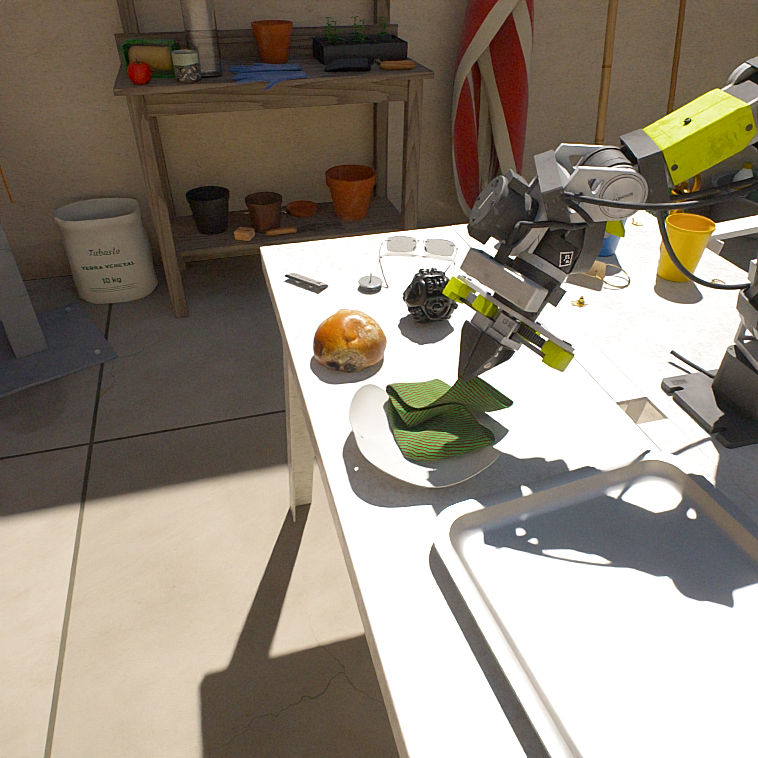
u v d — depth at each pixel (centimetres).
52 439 176.2
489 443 64.6
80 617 131.2
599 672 49.2
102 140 231.9
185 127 236.9
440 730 45.9
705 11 264.8
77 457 170.3
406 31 238.0
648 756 44.3
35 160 229.9
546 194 57.1
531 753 44.7
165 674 121.3
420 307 88.9
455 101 234.8
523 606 53.9
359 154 260.9
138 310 234.6
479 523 60.7
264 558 143.4
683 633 51.9
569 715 46.5
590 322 92.7
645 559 57.9
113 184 241.9
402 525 61.5
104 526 150.9
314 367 83.3
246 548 145.7
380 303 97.2
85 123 227.2
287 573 140.1
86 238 221.5
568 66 262.9
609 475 64.8
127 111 228.6
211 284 251.5
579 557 58.1
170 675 121.2
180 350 212.8
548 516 62.1
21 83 214.9
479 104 252.9
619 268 104.5
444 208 286.1
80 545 146.3
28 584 137.7
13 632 128.4
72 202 241.7
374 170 241.0
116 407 187.8
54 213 242.3
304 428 140.4
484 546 59.1
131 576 139.4
